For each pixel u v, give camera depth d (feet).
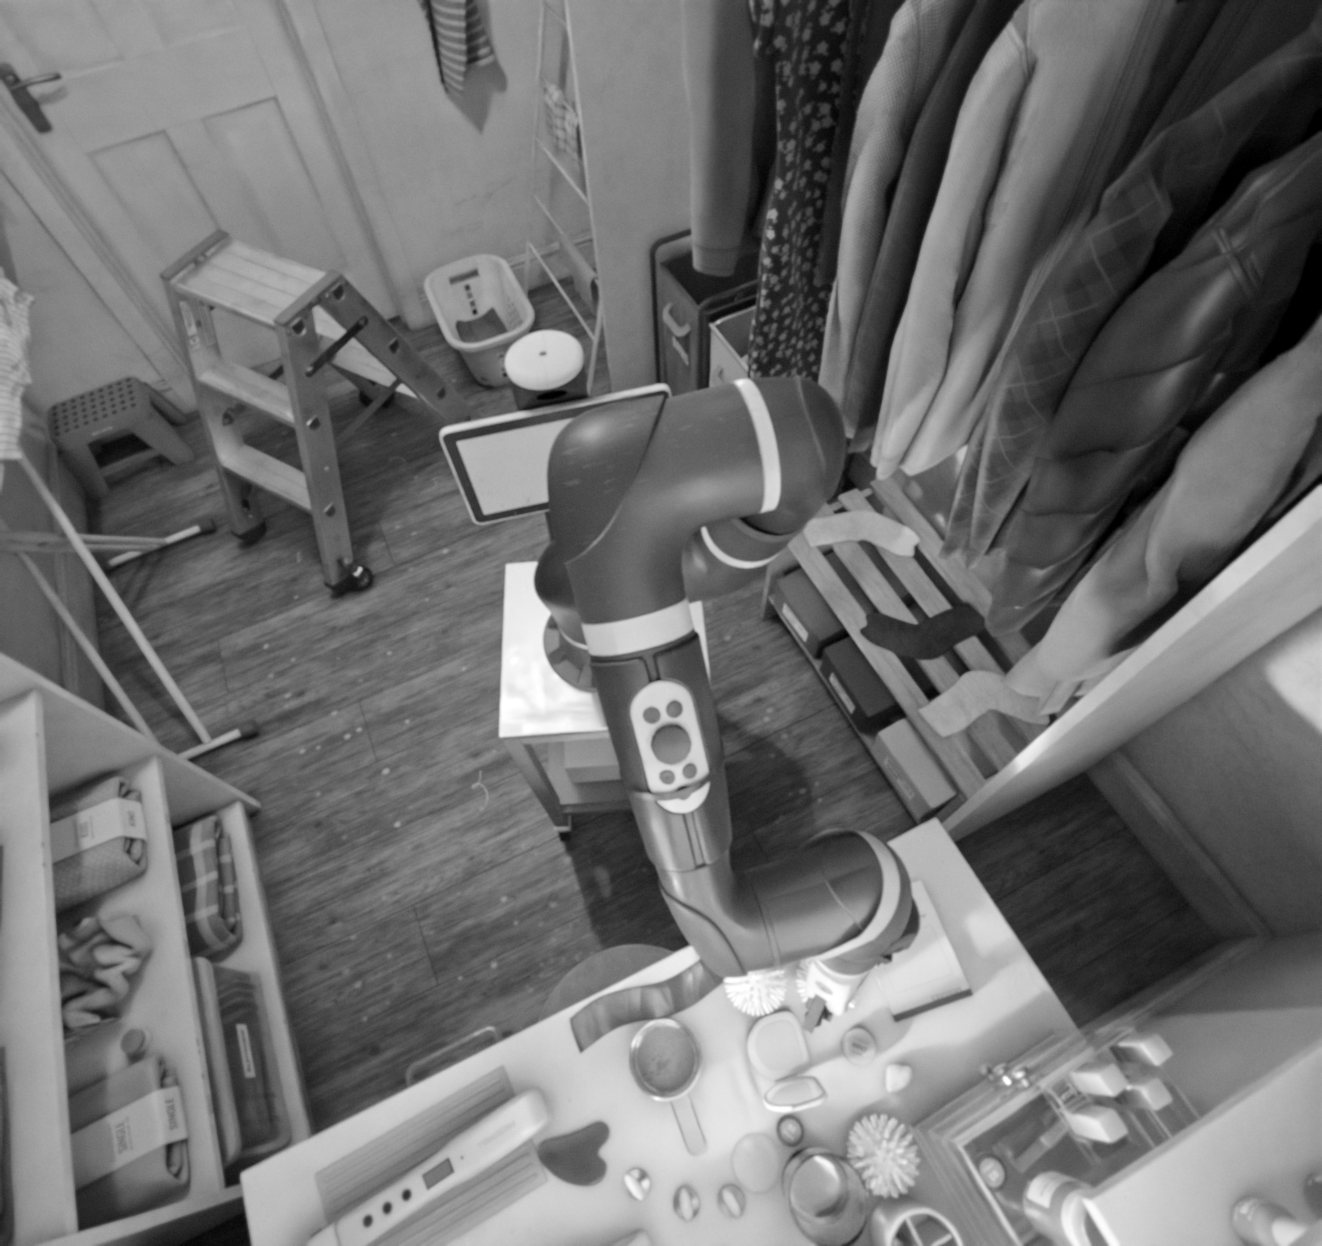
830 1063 2.948
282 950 5.624
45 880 3.516
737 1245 2.682
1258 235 1.803
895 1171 2.590
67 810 4.570
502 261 8.397
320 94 6.770
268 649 6.949
